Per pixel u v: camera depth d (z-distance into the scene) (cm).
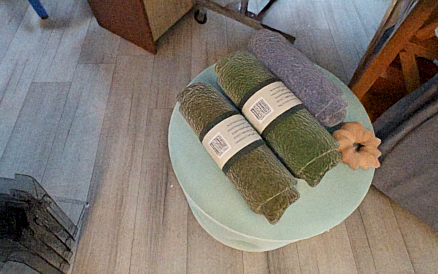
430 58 61.5
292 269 81.3
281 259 82.7
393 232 86.9
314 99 51.1
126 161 98.4
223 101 50.6
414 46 61.5
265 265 81.8
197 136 50.7
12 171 96.0
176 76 118.8
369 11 142.0
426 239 85.9
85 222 87.6
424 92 60.3
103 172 96.2
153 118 107.8
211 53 125.9
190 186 51.8
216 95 51.1
